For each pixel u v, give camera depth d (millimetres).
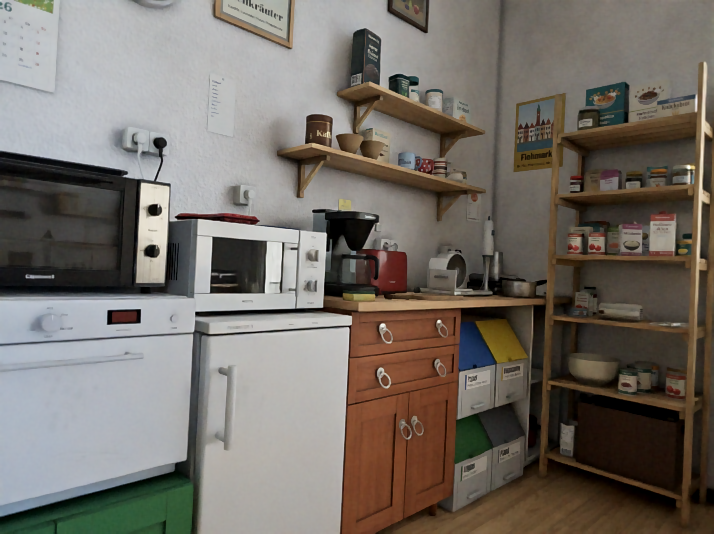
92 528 1019
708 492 2250
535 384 2826
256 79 1890
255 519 1304
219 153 1790
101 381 1031
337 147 2187
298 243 1477
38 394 953
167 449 1133
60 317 972
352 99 2211
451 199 2797
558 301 2575
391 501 1739
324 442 1466
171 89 1661
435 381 1896
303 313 1534
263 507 1321
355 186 2269
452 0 2759
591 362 2319
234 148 1831
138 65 1584
